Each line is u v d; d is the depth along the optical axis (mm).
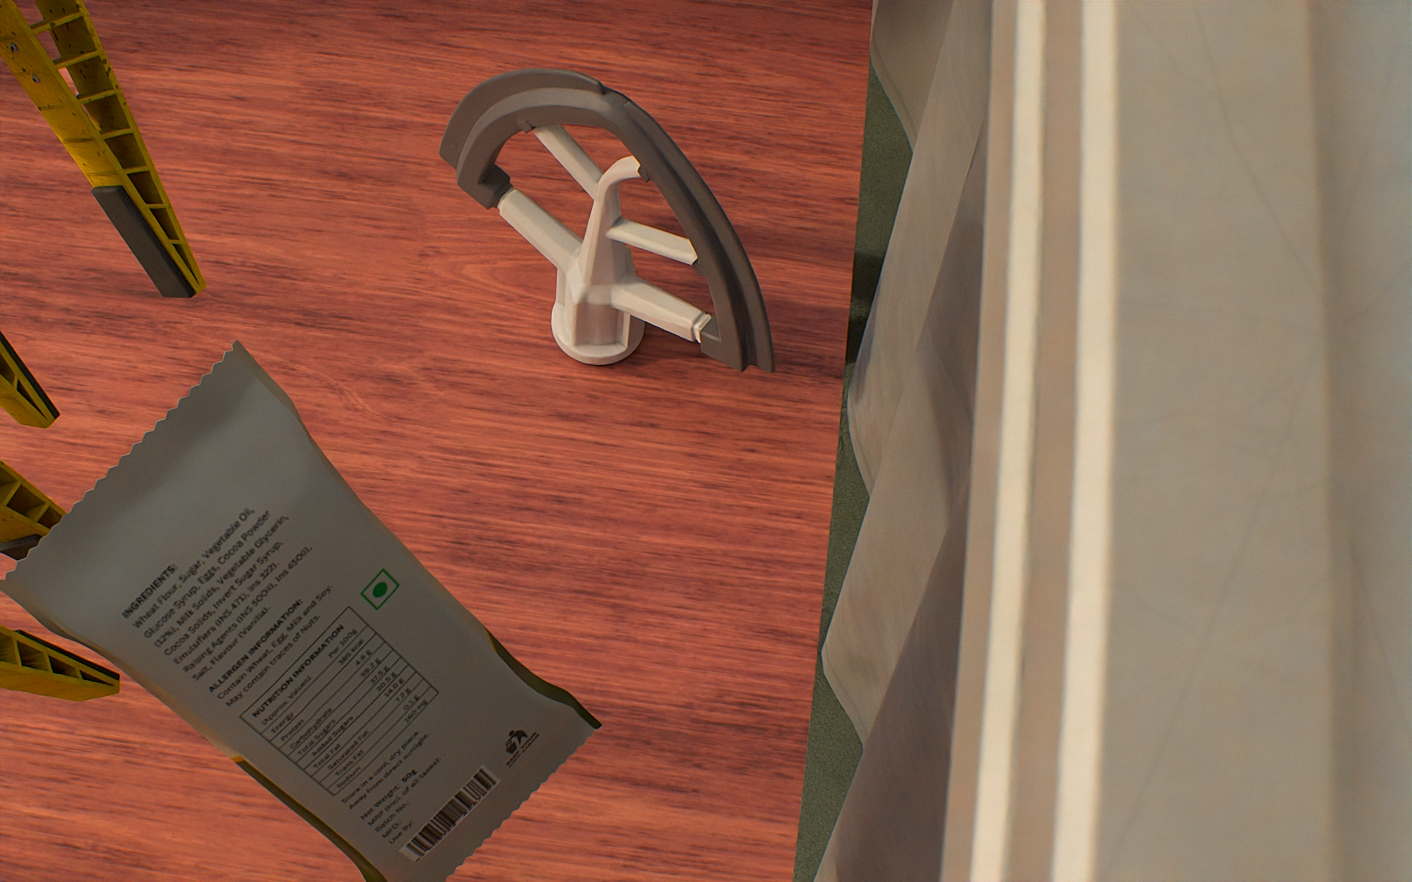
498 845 794
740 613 834
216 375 540
